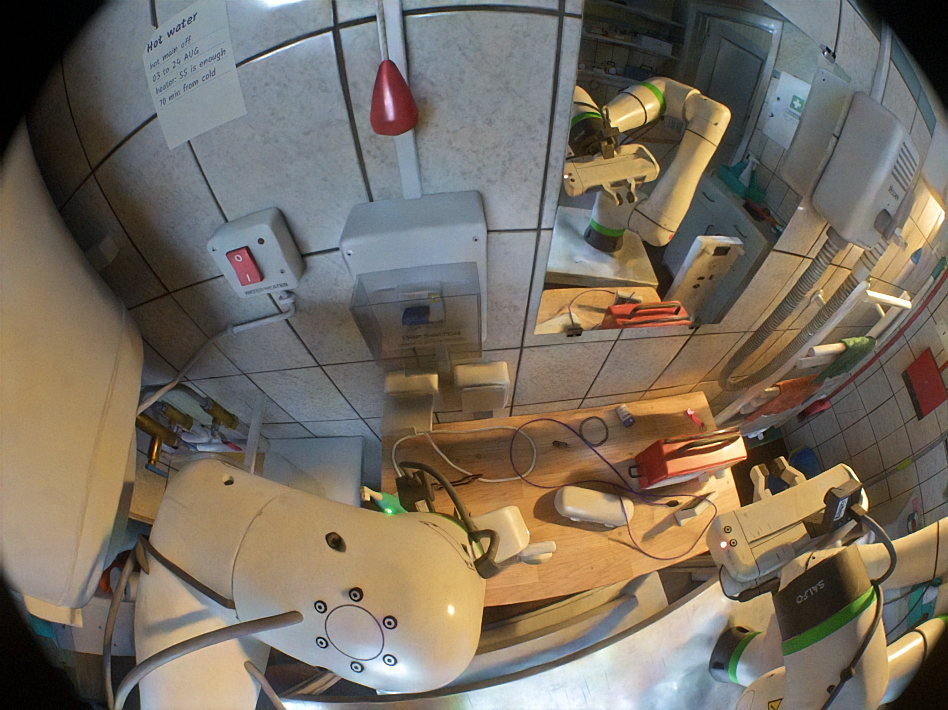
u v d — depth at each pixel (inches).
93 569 3.24
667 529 21.50
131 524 35.78
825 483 7.57
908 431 20.03
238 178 7.82
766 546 7.40
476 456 25.25
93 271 5.72
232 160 7.17
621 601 36.14
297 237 10.58
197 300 11.84
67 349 3.79
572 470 24.54
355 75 6.16
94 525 3.84
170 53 2.77
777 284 15.17
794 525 7.32
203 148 6.33
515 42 5.89
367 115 7.34
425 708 15.53
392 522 5.93
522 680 17.14
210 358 15.77
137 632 2.34
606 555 20.82
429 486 12.85
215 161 6.93
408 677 3.59
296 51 4.94
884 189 4.49
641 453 23.51
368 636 3.80
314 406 22.43
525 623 37.48
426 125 7.97
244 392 19.68
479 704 15.93
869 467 29.22
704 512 21.91
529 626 37.20
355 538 5.14
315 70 5.66
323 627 3.81
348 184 9.23
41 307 2.48
